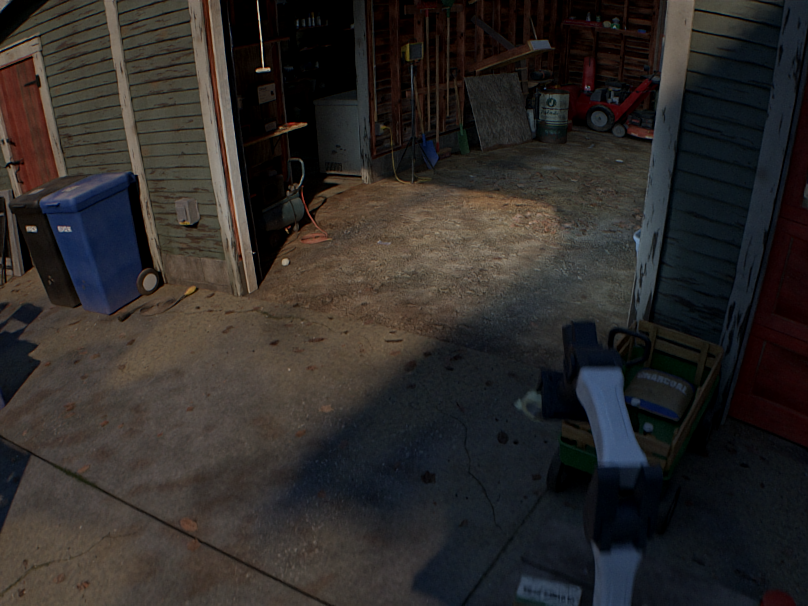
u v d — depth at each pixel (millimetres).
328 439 2931
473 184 5453
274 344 3487
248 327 3639
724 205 2268
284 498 2689
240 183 3378
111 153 3454
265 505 2664
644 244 2549
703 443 2815
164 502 2683
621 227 4782
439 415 3043
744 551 2545
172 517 2625
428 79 5216
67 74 3028
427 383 3212
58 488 2763
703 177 2223
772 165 2019
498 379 3242
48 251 3613
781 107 1827
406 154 5690
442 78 5500
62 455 2921
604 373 949
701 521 2642
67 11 2606
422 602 2362
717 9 1659
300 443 2915
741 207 2238
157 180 3492
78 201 3137
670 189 2313
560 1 6544
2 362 3626
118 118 3199
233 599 2359
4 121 3561
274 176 4130
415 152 5790
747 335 2670
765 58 1726
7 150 3772
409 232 4582
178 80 2834
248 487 2734
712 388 2694
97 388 3298
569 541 1442
